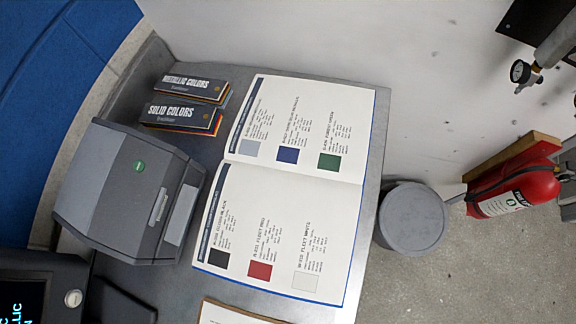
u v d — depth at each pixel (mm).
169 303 343
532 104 436
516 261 1165
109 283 339
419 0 316
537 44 299
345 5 360
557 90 369
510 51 341
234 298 354
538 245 1189
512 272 1141
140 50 452
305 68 539
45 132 262
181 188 351
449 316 1076
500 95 450
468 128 602
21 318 119
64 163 312
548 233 1213
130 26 398
